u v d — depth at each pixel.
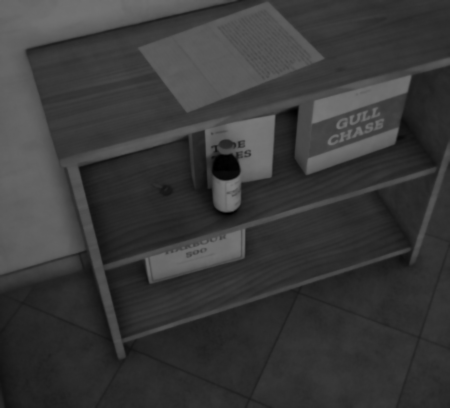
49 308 1.948
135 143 1.283
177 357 1.852
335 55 1.410
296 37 1.445
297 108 1.842
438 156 1.692
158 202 1.654
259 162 1.646
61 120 1.309
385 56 1.406
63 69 1.396
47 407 1.773
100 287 1.586
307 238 1.981
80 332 1.901
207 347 1.868
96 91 1.356
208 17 1.490
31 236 1.856
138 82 1.370
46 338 1.891
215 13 1.498
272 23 1.474
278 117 1.820
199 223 1.615
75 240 1.927
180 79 1.373
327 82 1.362
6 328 1.911
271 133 1.582
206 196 1.663
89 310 1.942
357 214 2.030
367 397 1.777
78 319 1.925
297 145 1.685
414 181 1.840
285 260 1.936
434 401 1.768
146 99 1.340
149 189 1.679
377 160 1.725
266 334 1.889
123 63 1.404
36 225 1.831
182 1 1.482
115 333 1.748
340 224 2.009
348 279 1.991
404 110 1.788
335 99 1.541
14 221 1.793
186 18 1.489
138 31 1.465
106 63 1.405
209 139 1.553
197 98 1.339
